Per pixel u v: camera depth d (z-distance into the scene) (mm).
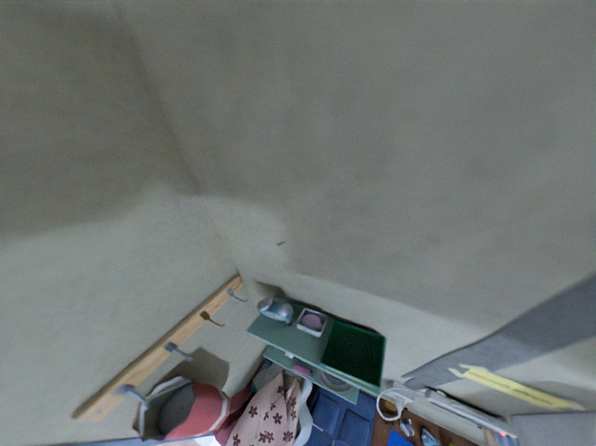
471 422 682
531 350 320
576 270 214
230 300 643
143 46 247
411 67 162
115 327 344
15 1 175
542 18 124
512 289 262
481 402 541
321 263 407
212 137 299
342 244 341
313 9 163
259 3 174
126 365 387
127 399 415
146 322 395
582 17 118
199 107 273
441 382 553
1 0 170
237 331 757
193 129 304
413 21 146
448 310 343
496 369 398
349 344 488
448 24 140
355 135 214
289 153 262
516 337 315
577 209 180
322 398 908
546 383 368
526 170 176
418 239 271
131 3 218
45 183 224
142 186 311
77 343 301
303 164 265
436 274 300
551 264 221
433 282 313
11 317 233
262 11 177
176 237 393
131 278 341
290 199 319
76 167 241
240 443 739
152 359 416
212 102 259
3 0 170
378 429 836
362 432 805
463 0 131
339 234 327
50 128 214
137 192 308
